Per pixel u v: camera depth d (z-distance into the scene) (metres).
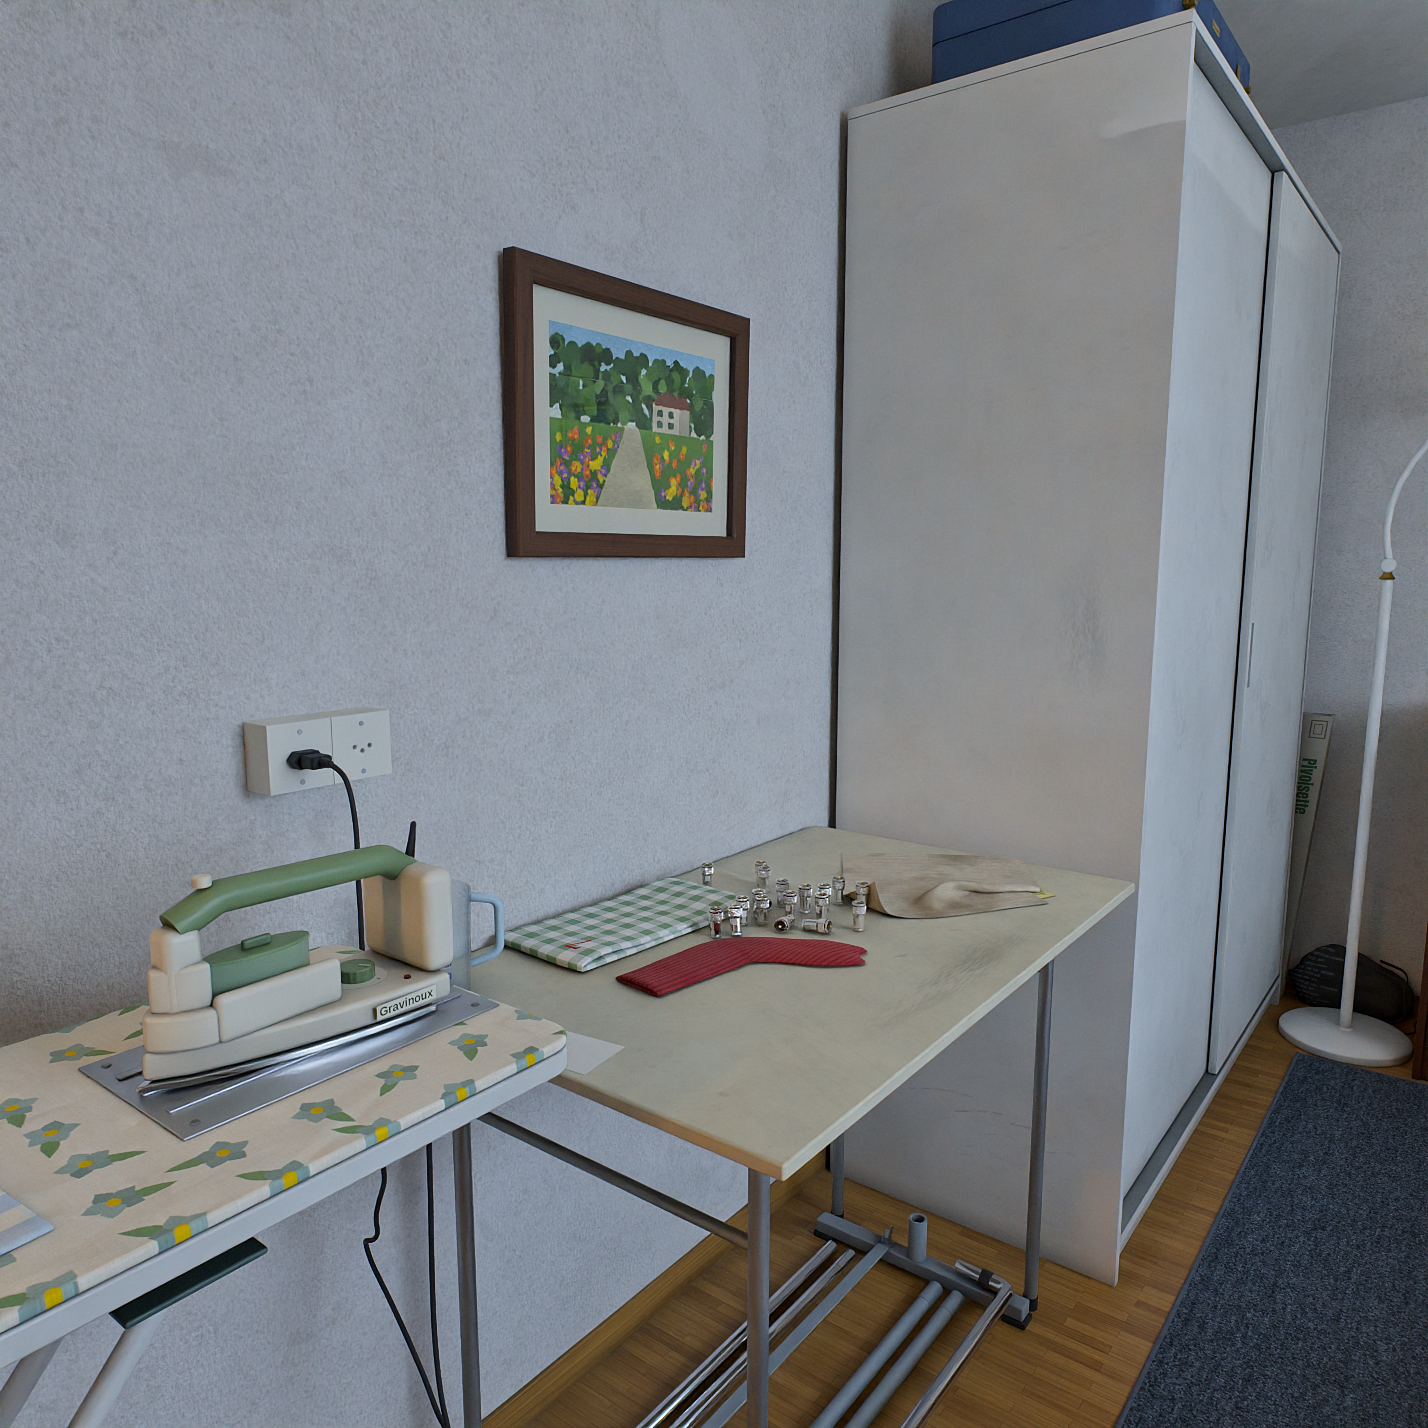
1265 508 2.275
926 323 1.844
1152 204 1.602
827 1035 1.137
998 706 1.847
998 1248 1.948
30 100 0.912
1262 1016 2.936
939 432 1.853
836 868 1.750
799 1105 0.992
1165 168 1.586
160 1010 0.785
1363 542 2.883
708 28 1.601
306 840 1.187
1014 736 1.835
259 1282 1.191
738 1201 1.963
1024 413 1.758
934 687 1.917
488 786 1.392
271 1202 0.680
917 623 1.922
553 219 1.392
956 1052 1.978
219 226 1.049
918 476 1.887
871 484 1.946
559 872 1.511
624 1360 1.676
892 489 1.921
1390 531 2.843
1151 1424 1.547
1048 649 1.781
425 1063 0.841
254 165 1.072
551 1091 1.539
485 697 1.374
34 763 0.962
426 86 1.222
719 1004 1.216
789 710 1.950
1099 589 1.718
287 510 1.134
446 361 1.278
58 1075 0.821
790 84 1.778
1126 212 1.626
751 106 1.700
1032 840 1.838
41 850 0.973
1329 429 2.901
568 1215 1.593
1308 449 2.619
